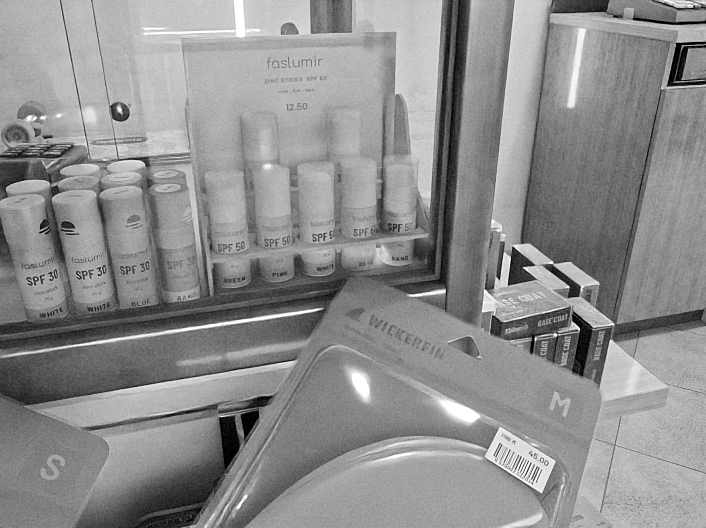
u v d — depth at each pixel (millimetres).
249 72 467
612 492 1408
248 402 476
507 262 919
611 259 1873
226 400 463
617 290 1864
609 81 1786
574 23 1896
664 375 1801
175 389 446
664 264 1844
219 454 482
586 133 1912
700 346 1935
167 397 447
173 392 447
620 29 1713
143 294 431
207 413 467
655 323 2022
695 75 1596
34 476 357
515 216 2326
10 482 352
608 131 1816
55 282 417
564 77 1982
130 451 458
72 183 426
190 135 450
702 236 1840
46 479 358
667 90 1592
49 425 374
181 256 427
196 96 463
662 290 1887
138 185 436
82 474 365
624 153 1763
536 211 2231
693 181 1742
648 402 653
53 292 417
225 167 492
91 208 402
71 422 434
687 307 1949
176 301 440
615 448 1533
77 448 372
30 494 352
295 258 502
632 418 1633
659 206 1745
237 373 455
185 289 438
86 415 435
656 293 1885
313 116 495
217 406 472
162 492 482
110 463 457
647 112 1660
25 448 364
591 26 1824
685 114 1638
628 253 1801
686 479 1443
